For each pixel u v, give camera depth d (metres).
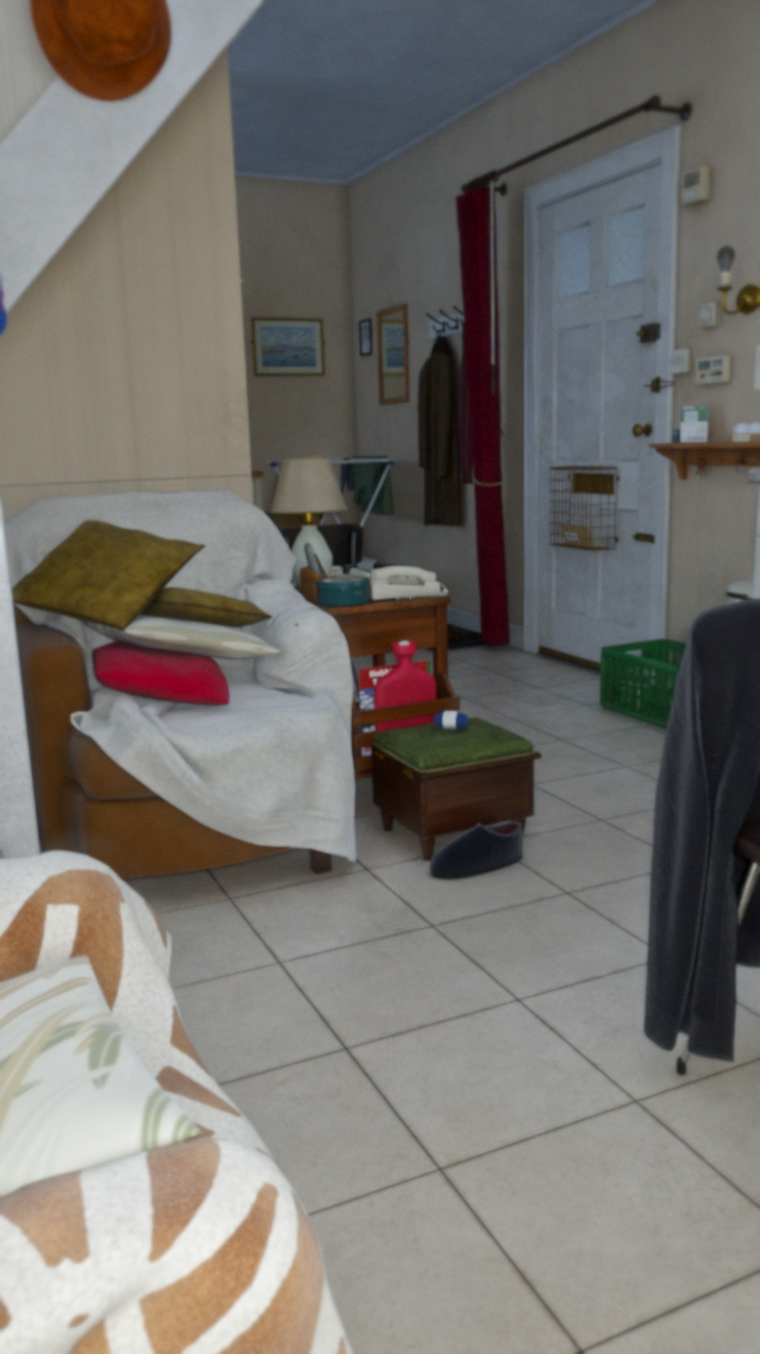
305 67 4.536
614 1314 1.286
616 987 2.043
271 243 6.407
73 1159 0.846
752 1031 1.880
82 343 2.973
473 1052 1.842
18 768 1.834
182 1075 1.082
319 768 2.482
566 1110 1.676
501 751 2.687
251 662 2.896
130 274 2.992
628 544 4.461
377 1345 1.252
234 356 3.159
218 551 2.895
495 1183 1.518
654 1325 1.268
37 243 2.088
